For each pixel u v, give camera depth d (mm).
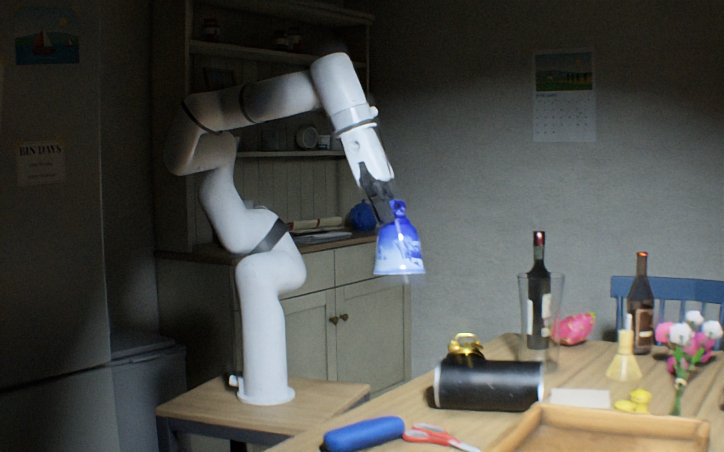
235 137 3164
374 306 3604
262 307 1616
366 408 1533
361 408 1533
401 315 3800
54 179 1920
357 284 3472
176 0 2882
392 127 3941
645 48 3199
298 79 1387
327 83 1355
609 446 1247
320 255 3245
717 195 3085
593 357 1873
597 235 3399
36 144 1868
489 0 3584
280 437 1494
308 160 3816
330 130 3950
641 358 1841
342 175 3997
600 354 1898
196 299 2940
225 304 2854
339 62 1354
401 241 1360
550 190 3506
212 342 2912
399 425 1342
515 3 3513
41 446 1894
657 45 3167
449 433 1380
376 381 3643
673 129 3166
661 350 1907
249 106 1435
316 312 3250
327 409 1596
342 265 3374
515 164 3590
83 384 2014
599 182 3373
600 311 3417
